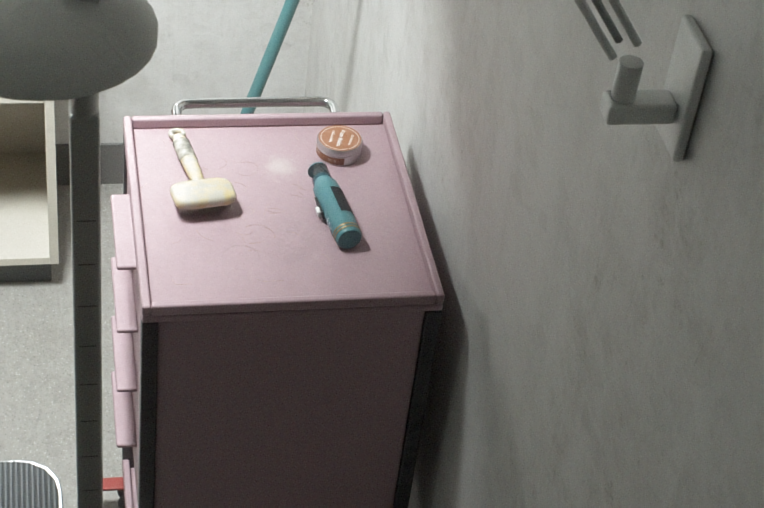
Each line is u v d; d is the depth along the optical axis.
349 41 3.055
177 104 2.497
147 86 3.509
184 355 2.217
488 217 2.139
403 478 2.451
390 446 2.410
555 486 1.894
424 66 2.466
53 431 3.082
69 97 1.246
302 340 2.237
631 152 1.611
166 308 2.147
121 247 2.290
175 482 2.381
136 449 2.505
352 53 3.029
